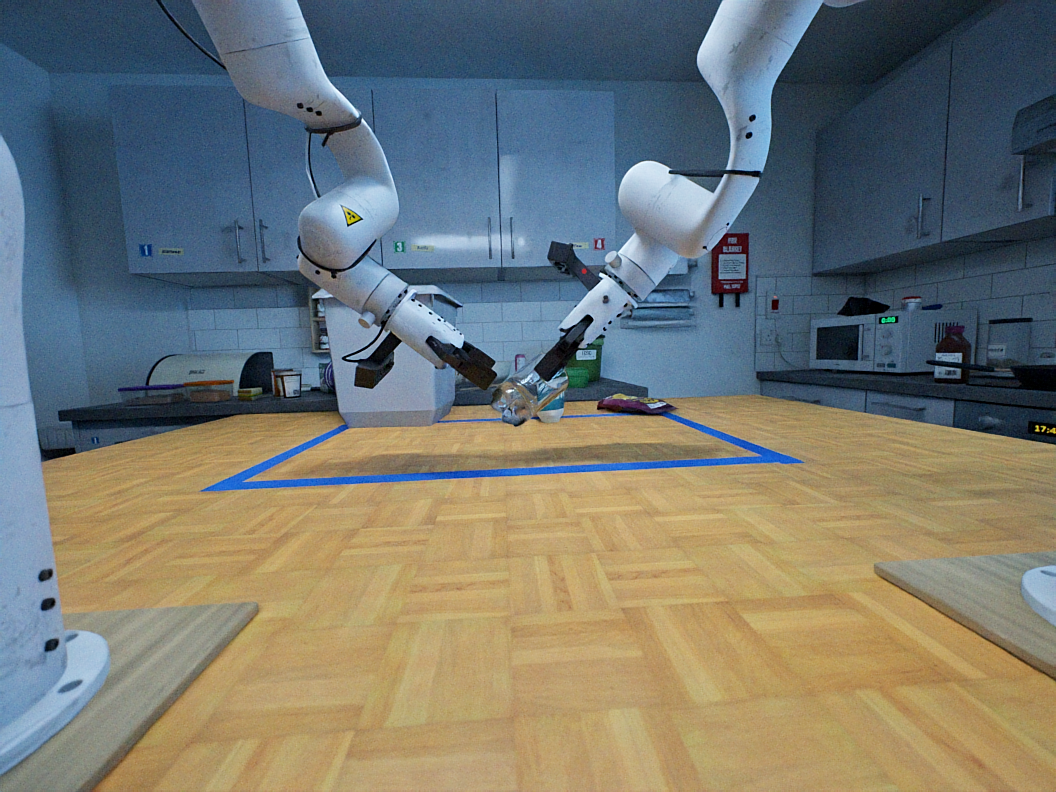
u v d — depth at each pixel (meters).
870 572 0.314
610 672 0.225
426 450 0.759
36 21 1.548
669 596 0.292
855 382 1.565
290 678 0.228
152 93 1.560
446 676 0.226
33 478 0.201
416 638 0.257
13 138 1.675
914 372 1.625
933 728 0.187
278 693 0.219
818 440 0.740
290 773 0.176
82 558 0.378
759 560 0.337
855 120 1.848
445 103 1.638
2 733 0.179
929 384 1.299
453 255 1.691
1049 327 1.456
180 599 0.308
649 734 0.189
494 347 2.055
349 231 0.466
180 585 0.327
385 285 0.546
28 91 1.736
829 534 0.378
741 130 0.400
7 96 1.659
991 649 0.233
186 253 1.616
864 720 0.192
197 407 1.376
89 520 0.470
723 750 0.180
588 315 0.576
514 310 2.046
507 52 1.785
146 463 0.728
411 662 0.237
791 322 2.158
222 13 0.339
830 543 0.361
